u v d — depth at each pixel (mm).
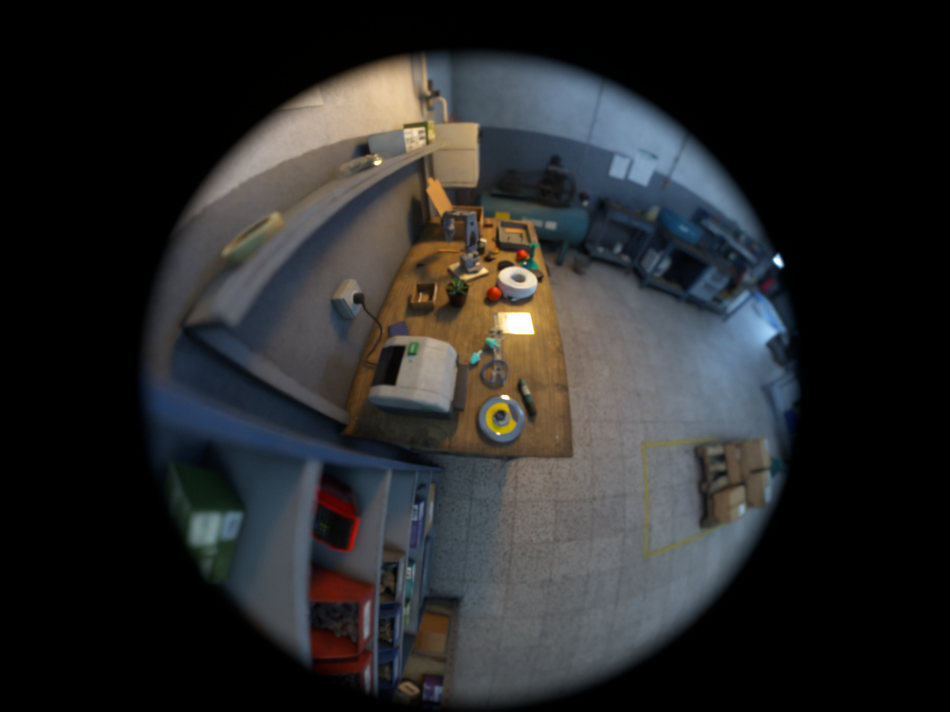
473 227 731
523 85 797
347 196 247
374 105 324
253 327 272
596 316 1956
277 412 350
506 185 1610
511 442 574
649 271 2112
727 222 1189
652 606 733
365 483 387
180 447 123
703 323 2061
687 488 1154
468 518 1198
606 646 634
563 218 1759
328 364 532
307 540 151
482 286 851
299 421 422
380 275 768
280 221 175
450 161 957
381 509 365
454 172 1030
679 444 1337
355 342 667
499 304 803
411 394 468
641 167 1233
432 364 514
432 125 535
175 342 123
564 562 1032
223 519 108
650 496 1176
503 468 1343
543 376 664
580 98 789
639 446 1364
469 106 1064
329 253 447
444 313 781
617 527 1105
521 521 1182
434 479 1204
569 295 2082
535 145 1391
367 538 335
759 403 1443
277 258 164
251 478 159
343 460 238
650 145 956
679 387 1590
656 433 1400
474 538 1138
